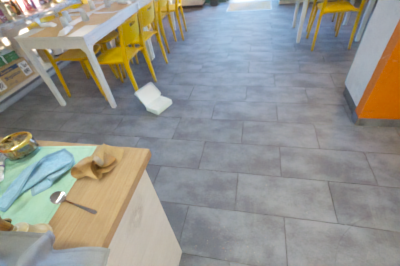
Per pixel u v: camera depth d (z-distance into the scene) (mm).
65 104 2514
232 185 1540
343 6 2700
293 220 1321
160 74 2846
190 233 1325
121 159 640
